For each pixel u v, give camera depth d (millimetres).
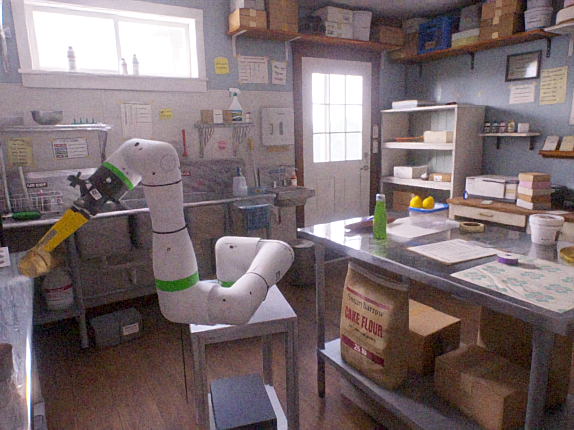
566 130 3151
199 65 3206
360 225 1913
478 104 3742
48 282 2495
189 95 3217
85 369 2422
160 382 2277
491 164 3707
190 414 2013
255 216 2959
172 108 3162
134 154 1085
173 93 3150
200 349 1390
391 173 4401
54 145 2785
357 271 1877
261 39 3466
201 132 3310
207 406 1437
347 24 3591
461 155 3596
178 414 2015
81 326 2556
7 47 2572
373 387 1739
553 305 1068
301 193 3496
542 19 3013
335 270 4011
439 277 1289
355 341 1832
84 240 2496
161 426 1935
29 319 1069
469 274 1306
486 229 1868
